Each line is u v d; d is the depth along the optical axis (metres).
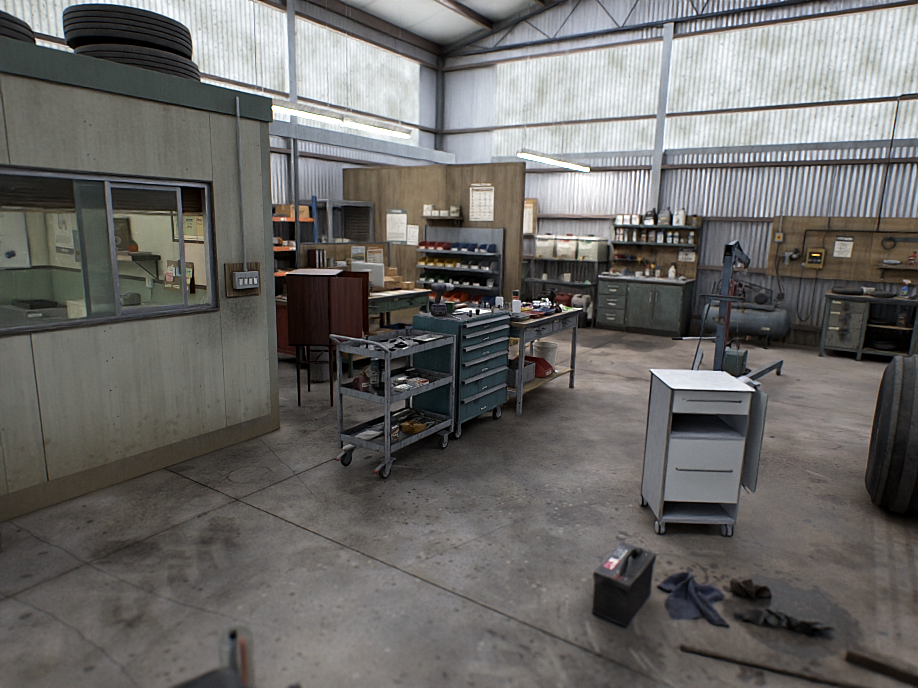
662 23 9.499
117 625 2.533
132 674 2.266
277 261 9.260
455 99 11.885
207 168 4.092
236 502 3.651
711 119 9.397
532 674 2.319
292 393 5.953
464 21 10.917
